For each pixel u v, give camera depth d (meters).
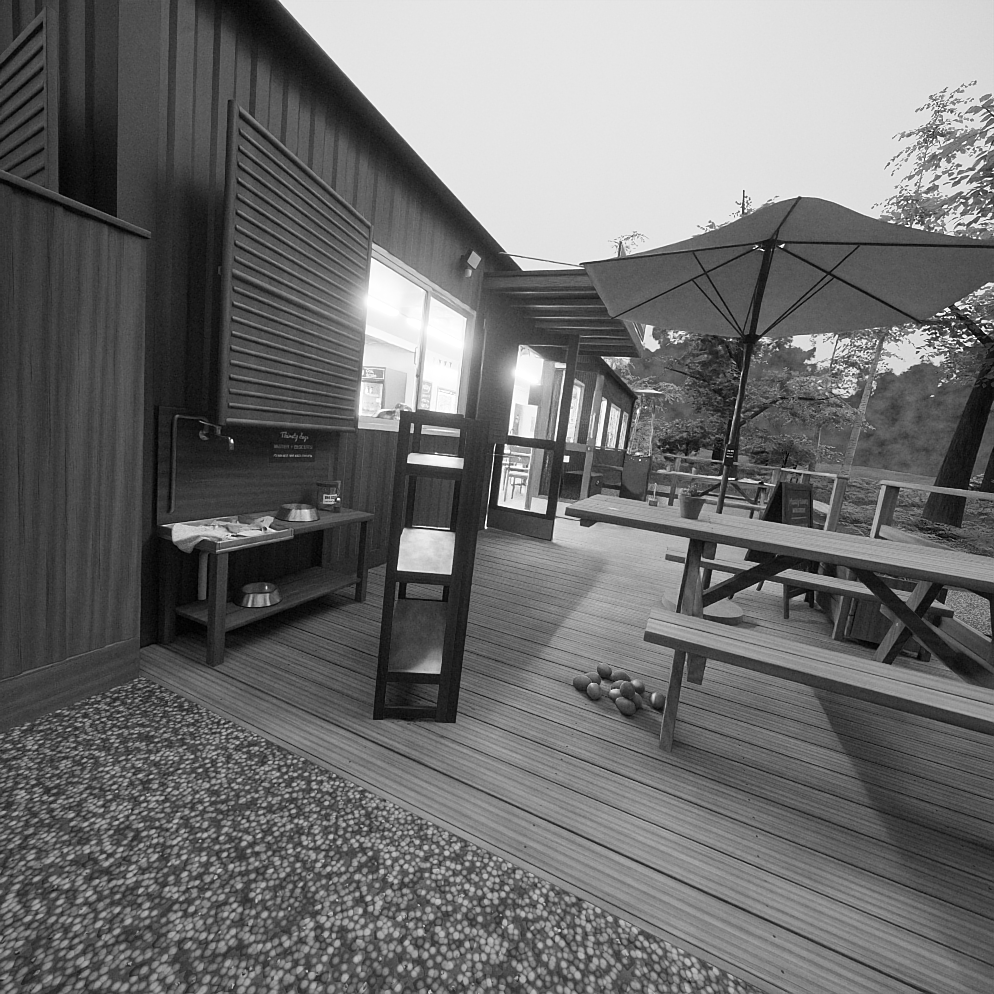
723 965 0.933
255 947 0.869
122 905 0.913
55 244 1.258
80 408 1.370
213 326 1.905
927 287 2.519
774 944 0.987
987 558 1.919
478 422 1.457
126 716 1.442
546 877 1.076
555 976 0.880
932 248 2.238
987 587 1.444
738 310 3.511
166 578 1.839
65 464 1.362
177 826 1.094
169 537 1.790
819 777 1.544
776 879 1.142
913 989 0.931
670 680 1.673
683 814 1.315
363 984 0.829
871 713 2.005
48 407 1.301
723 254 2.870
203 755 1.322
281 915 0.929
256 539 1.840
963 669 1.714
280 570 2.454
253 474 2.181
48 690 1.404
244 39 1.845
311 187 2.048
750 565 2.600
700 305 3.460
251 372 1.879
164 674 1.680
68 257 1.292
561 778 1.398
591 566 3.882
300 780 1.274
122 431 1.480
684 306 3.489
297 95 2.085
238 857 1.037
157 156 1.625
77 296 1.323
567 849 1.157
